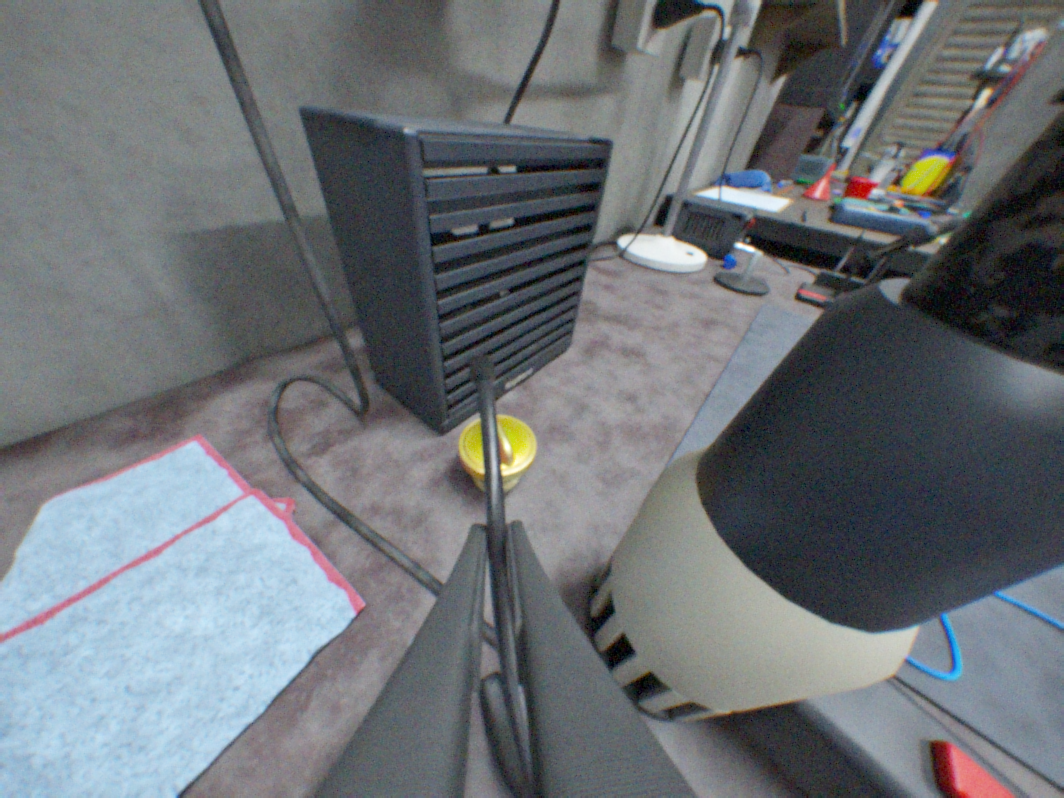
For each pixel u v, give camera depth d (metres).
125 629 0.145
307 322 0.341
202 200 0.243
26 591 0.150
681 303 0.514
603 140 0.249
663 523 0.102
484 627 0.164
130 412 0.249
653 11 0.448
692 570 0.090
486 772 0.132
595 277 0.562
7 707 0.121
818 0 0.770
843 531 0.062
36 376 0.222
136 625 0.147
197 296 0.266
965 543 0.052
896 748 0.104
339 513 0.201
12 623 0.142
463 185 0.166
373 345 0.258
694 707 0.126
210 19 0.115
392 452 0.246
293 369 0.305
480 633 0.056
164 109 0.211
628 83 0.565
